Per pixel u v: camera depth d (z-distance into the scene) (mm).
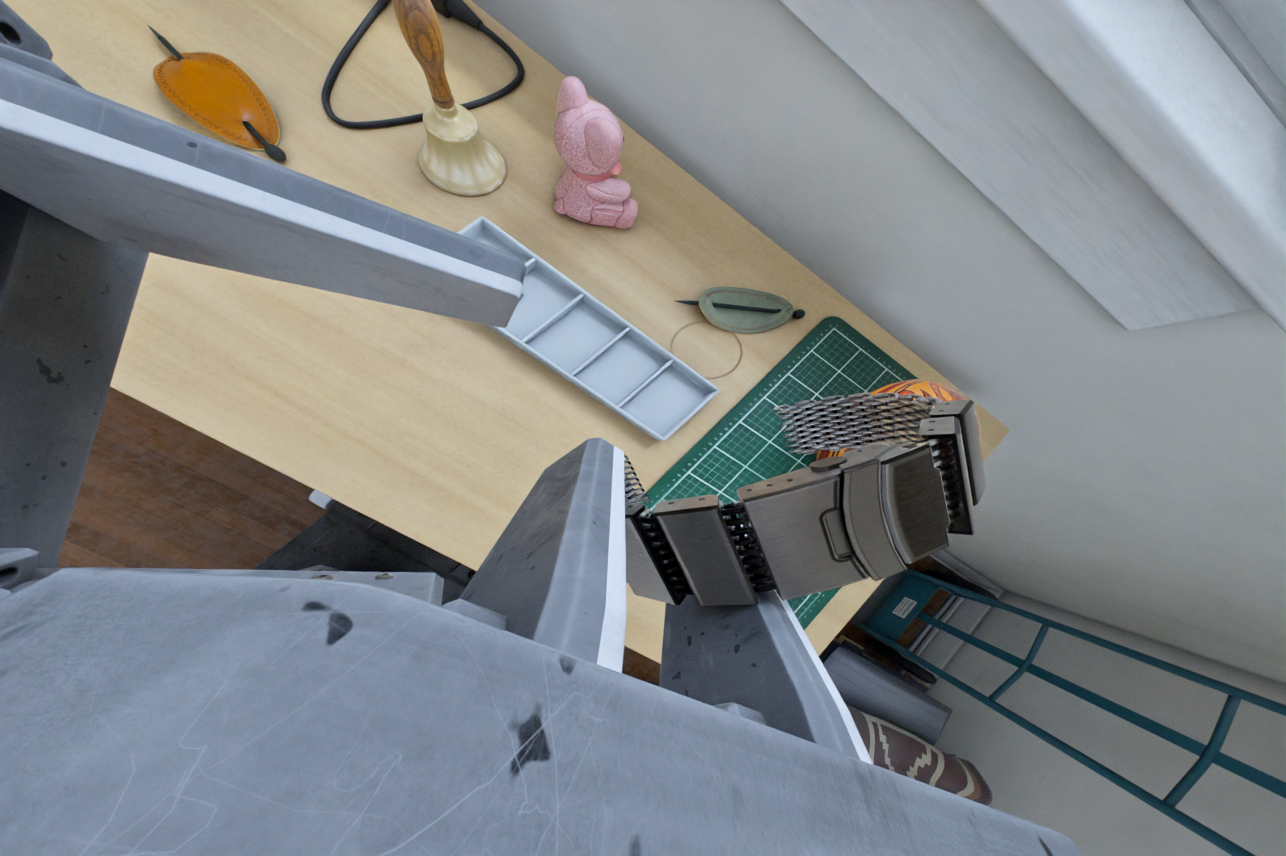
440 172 345
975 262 377
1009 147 278
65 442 59
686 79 367
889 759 860
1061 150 265
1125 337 365
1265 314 294
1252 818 758
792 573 63
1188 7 214
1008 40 234
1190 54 215
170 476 938
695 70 356
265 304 330
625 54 377
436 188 358
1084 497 625
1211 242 248
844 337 446
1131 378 398
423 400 356
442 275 52
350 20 343
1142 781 876
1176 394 388
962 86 263
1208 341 331
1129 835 835
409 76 353
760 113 359
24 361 51
